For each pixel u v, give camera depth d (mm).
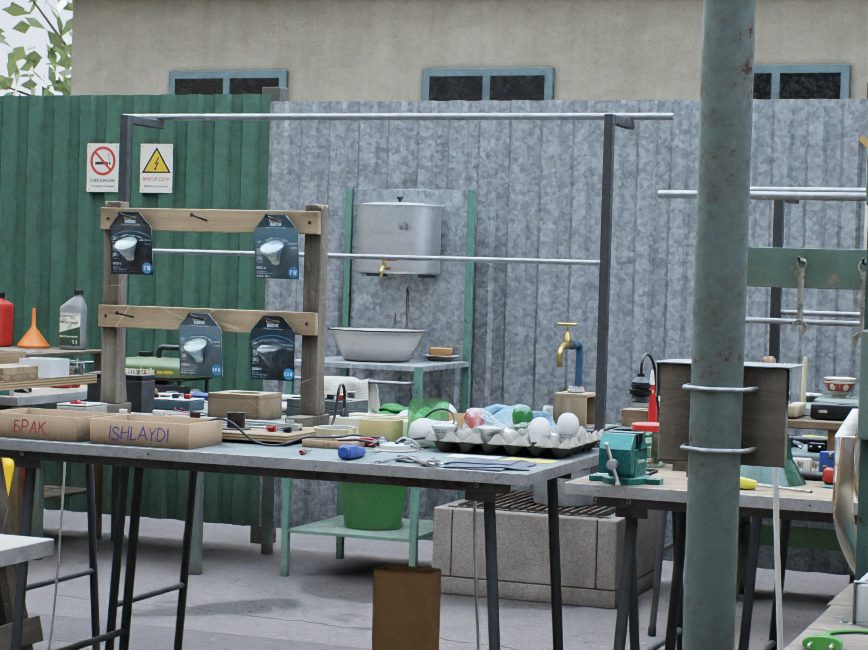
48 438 3876
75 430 3851
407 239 7086
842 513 2349
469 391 7225
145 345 7920
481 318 7377
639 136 7146
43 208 8082
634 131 7170
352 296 7390
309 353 4213
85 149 7985
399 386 7521
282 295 7683
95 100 7980
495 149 7357
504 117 4378
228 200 7770
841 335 6894
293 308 7677
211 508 7804
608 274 4133
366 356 6919
